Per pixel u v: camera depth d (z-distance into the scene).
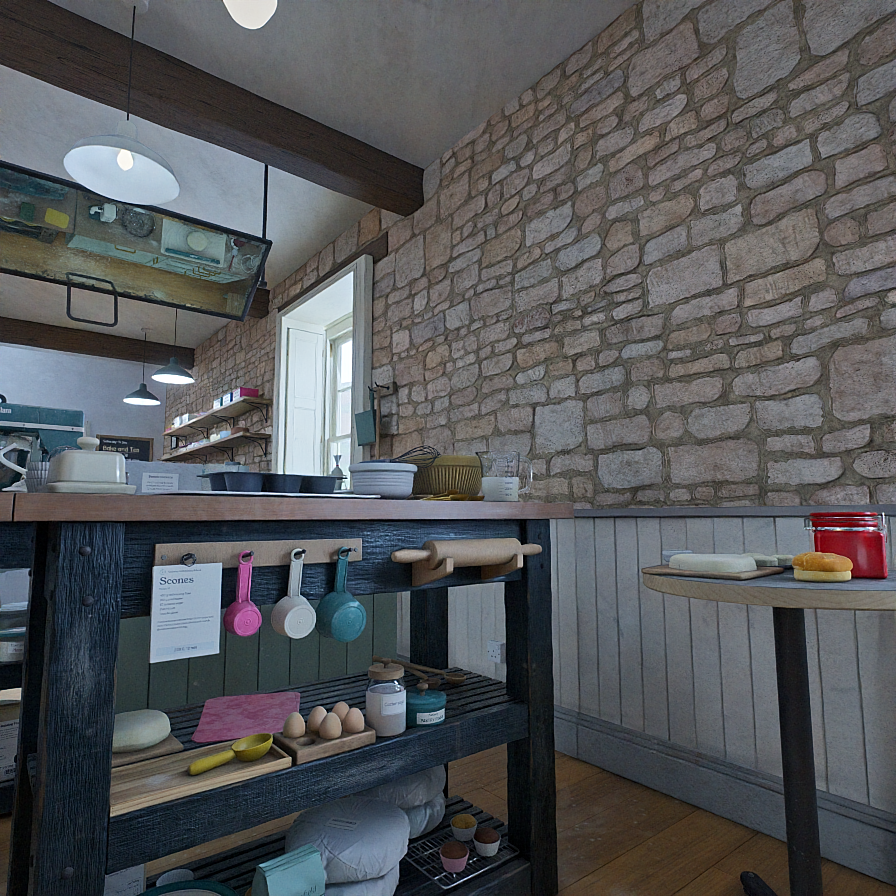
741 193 1.960
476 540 1.276
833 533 1.204
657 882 1.480
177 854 1.608
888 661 1.515
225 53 2.597
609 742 2.129
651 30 2.284
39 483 1.027
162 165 2.168
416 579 1.259
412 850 1.447
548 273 2.622
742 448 1.899
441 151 3.297
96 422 7.548
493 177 2.959
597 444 2.351
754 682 1.769
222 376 6.206
